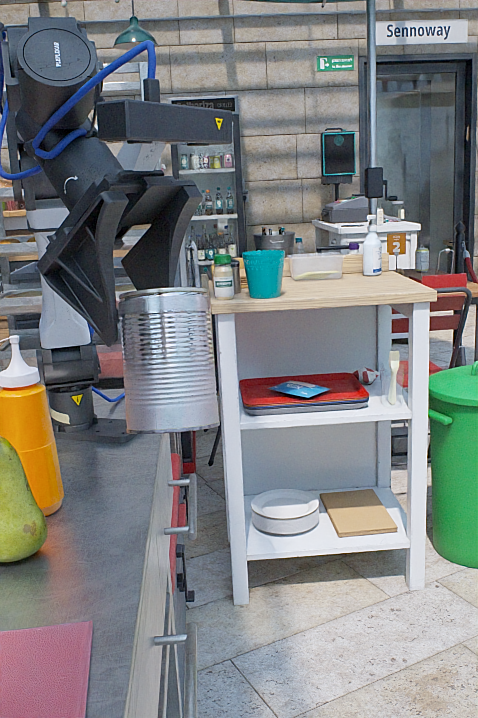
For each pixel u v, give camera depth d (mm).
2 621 587
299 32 6260
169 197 590
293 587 2162
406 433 3168
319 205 6632
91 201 546
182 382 544
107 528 742
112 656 537
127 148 547
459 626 1932
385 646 1866
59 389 1005
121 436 984
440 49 6368
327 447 2421
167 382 541
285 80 6350
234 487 1994
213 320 3697
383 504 2323
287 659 1836
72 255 565
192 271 4726
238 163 5953
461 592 2089
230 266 1967
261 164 6511
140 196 561
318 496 2406
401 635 1908
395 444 3122
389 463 2425
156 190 565
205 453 3275
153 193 566
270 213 6621
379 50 6338
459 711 1622
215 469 3087
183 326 545
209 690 1735
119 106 478
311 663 1815
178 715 1369
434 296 1885
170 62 6253
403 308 2090
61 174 570
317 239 6011
